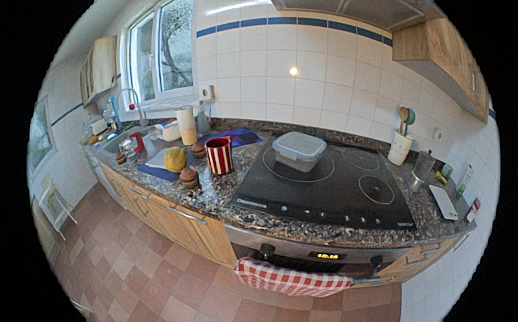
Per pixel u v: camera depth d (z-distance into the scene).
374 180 0.457
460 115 0.283
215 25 0.557
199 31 0.588
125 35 0.627
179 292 0.710
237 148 0.648
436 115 0.428
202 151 0.560
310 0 0.301
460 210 0.216
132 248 0.905
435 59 0.140
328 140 0.742
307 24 0.472
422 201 0.343
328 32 0.468
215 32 0.585
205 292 0.759
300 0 0.316
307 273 0.355
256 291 0.808
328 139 0.753
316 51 0.548
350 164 0.544
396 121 0.587
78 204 1.032
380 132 0.659
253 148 0.649
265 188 0.434
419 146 0.586
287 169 0.513
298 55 0.585
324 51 0.535
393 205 0.349
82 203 1.090
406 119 0.440
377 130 0.660
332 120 0.722
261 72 0.683
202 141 0.712
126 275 0.650
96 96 0.817
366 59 0.482
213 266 0.955
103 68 0.646
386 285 0.651
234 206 0.381
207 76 0.759
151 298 0.579
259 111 0.812
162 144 0.702
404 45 0.273
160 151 0.623
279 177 0.476
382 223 0.303
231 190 0.432
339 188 0.430
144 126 0.975
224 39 0.606
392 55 0.400
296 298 0.750
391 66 0.441
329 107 0.690
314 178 0.472
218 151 0.435
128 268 0.718
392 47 0.373
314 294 0.431
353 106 0.644
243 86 0.750
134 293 0.544
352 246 0.293
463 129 0.276
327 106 0.690
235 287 0.826
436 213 0.275
